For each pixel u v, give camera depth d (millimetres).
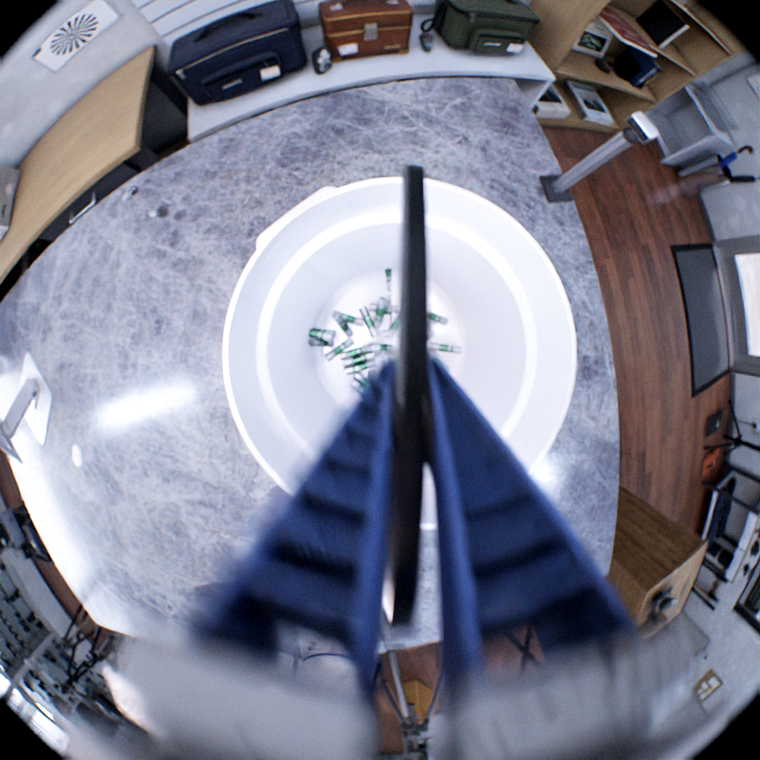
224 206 535
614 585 885
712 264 1294
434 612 651
